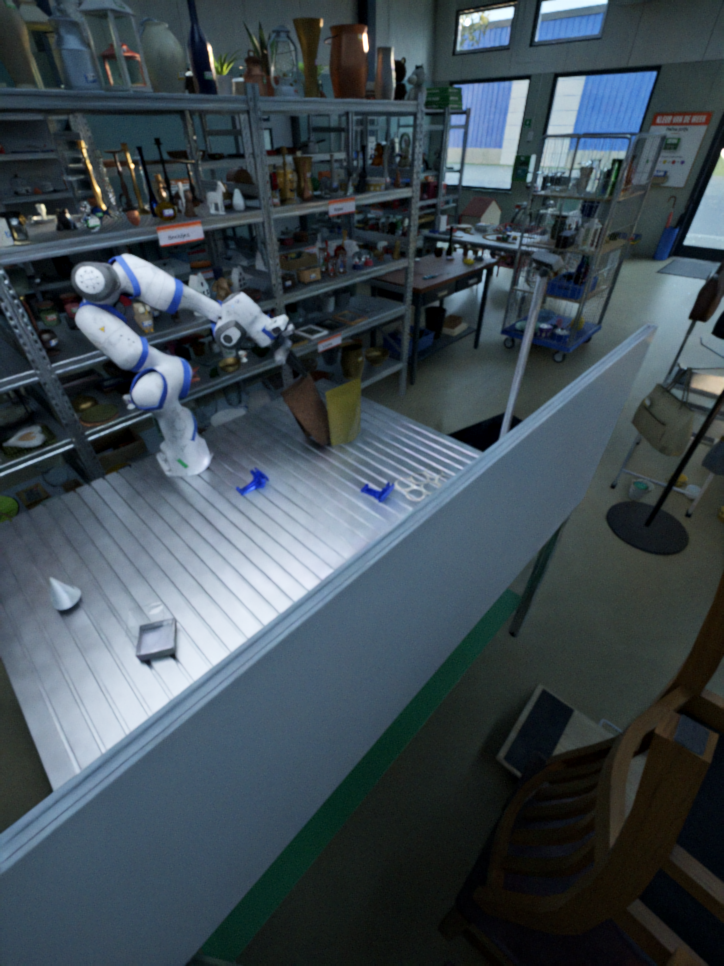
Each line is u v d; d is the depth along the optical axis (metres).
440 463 1.609
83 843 0.349
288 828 0.722
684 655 1.902
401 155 5.782
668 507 2.629
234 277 2.386
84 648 1.054
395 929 1.266
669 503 2.656
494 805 1.493
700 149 6.499
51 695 0.967
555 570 2.270
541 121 7.668
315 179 2.626
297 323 3.006
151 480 1.551
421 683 0.949
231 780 0.490
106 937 0.443
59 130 4.804
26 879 0.319
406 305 3.249
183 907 0.552
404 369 3.607
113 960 0.477
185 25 5.404
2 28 1.357
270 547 1.299
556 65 7.175
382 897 1.319
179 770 0.403
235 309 1.353
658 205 7.123
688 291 5.915
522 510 0.913
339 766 0.777
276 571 1.228
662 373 4.016
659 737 0.362
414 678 0.885
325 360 3.481
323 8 6.507
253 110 1.882
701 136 6.418
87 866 0.366
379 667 0.691
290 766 0.603
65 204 5.102
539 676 1.838
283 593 1.185
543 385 3.861
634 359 1.052
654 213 7.205
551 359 4.280
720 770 0.699
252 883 0.714
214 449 1.695
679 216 7.011
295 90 2.103
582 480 1.282
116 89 1.638
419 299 3.407
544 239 4.010
